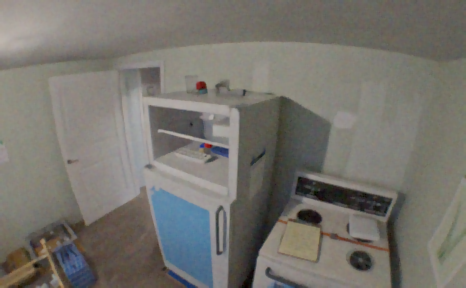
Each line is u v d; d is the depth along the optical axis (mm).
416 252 745
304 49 1283
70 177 2084
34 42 679
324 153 1418
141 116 3160
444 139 748
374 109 1152
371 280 761
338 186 1270
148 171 1323
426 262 612
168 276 1726
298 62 1333
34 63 1442
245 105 960
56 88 1763
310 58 1281
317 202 1385
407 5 330
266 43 1406
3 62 908
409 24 450
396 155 1138
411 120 1030
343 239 1060
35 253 1570
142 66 2144
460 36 357
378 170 1231
